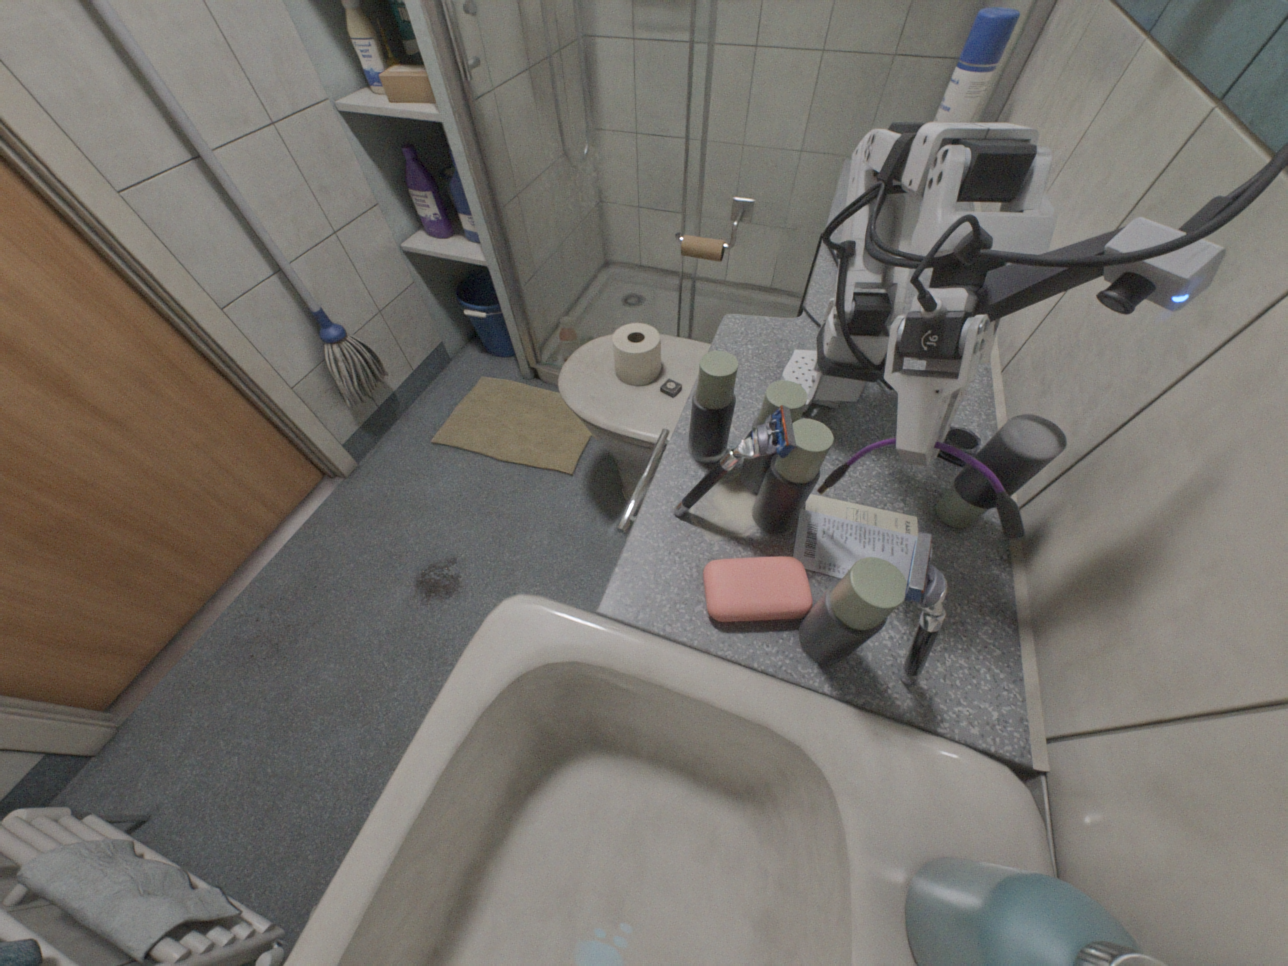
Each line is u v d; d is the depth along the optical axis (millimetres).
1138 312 338
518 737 391
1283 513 213
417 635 1220
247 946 717
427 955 337
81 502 981
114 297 944
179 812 1006
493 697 337
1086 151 474
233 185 987
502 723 362
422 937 331
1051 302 459
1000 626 362
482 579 1309
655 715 387
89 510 996
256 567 1345
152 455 1075
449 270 1726
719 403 394
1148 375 313
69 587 1000
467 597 1279
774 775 365
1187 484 263
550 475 1519
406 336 1612
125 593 1097
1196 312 289
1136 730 254
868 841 282
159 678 1170
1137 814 239
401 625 1237
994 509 424
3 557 896
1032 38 708
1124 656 271
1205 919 199
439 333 1765
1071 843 271
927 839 282
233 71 977
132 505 1065
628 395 1073
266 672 1174
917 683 339
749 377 535
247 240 1084
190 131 901
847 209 319
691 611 375
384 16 1248
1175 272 192
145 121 875
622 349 1017
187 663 1191
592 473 1520
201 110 946
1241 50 313
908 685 339
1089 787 270
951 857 270
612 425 1029
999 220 236
